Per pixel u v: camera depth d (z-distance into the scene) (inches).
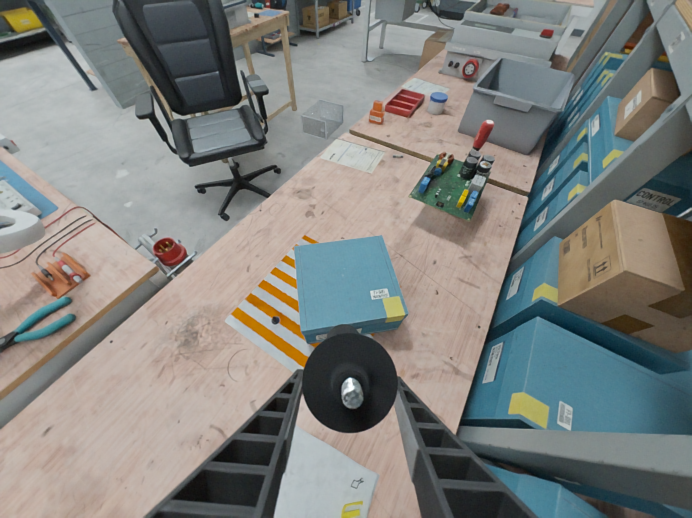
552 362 16.70
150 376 19.62
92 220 26.30
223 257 26.09
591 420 14.83
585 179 23.95
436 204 25.31
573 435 10.42
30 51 149.30
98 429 17.62
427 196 26.18
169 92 57.07
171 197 76.47
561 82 39.04
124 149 90.76
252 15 78.73
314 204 30.60
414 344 21.18
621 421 14.79
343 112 106.81
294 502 15.58
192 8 50.55
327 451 17.04
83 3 84.80
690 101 13.93
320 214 29.66
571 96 44.60
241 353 20.67
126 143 92.95
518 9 57.24
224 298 23.46
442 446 4.21
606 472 9.11
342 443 17.31
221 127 61.22
